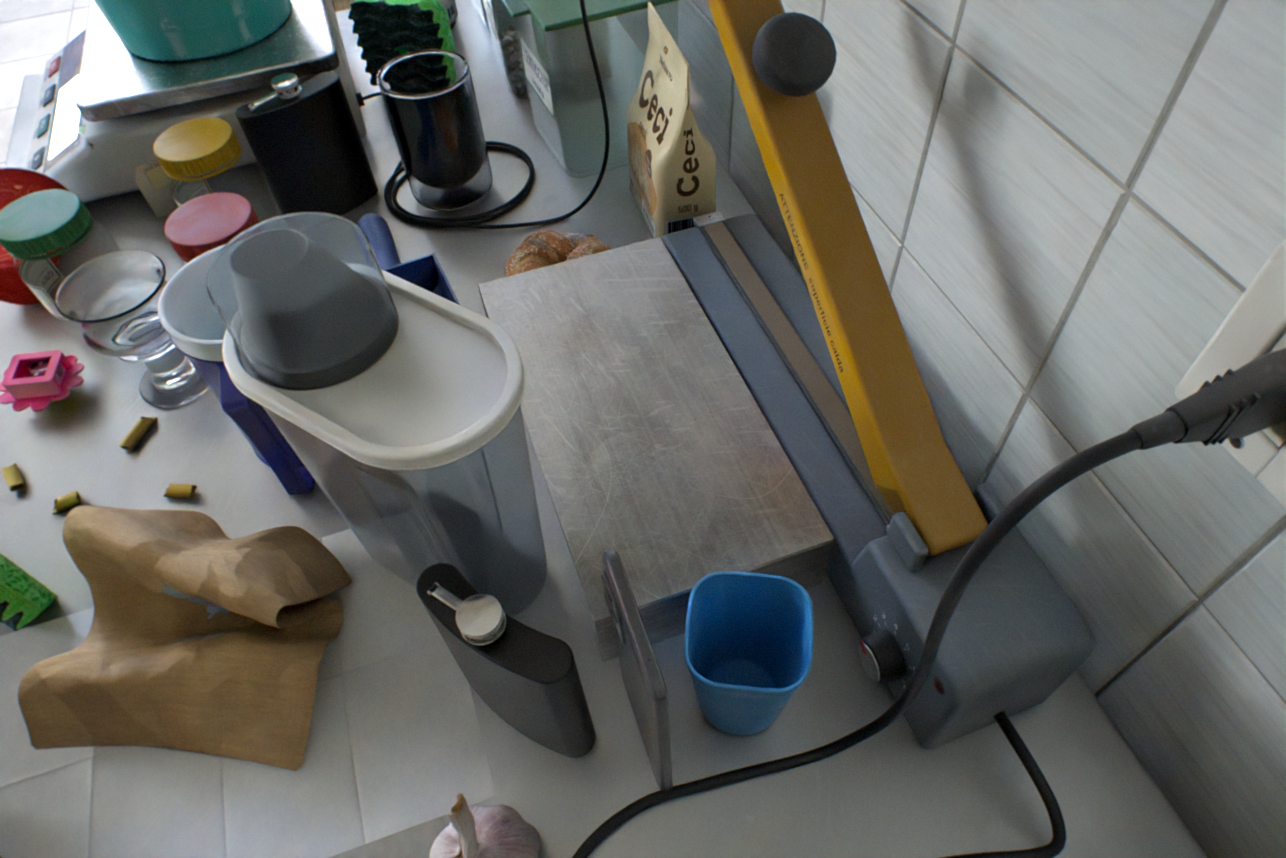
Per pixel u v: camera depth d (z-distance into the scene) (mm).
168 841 459
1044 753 475
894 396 465
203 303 559
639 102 717
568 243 722
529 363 591
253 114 690
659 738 384
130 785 478
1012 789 464
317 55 779
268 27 801
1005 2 426
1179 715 460
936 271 562
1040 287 468
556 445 546
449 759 483
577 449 543
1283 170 315
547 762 481
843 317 468
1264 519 370
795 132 481
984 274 513
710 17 798
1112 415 443
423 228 781
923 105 520
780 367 587
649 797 461
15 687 516
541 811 464
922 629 428
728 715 449
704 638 477
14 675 521
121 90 753
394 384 401
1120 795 460
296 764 480
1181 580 431
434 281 709
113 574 523
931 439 465
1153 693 476
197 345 502
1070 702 492
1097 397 449
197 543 538
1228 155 335
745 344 601
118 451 630
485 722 496
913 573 447
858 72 579
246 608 475
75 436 640
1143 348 408
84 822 466
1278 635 380
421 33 858
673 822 459
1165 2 341
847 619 530
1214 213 348
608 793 469
